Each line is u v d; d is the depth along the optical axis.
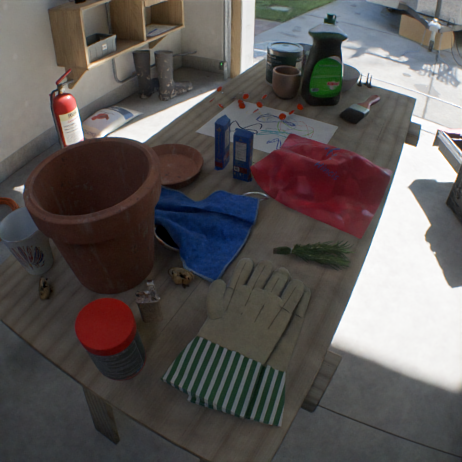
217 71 3.062
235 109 1.033
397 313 1.429
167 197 0.743
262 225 0.711
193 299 0.593
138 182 0.598
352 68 1.161
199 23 2.838
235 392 0.459
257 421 0.454
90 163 0.593
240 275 0.597
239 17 2.613
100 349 0.422
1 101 1.811
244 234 0.683
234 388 0.464
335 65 0.979
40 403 1.130
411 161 2.196
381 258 1.638
